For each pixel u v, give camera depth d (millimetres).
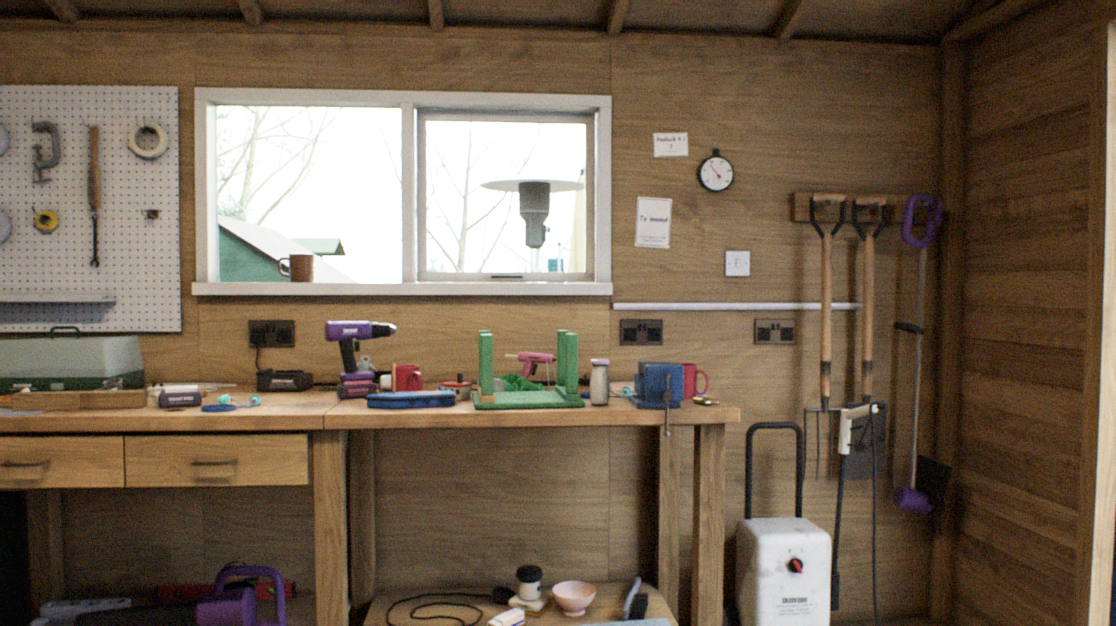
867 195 2600
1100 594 1956
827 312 2500
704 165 2550
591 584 2565
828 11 2509
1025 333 2300
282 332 2446
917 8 2499
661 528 2520
